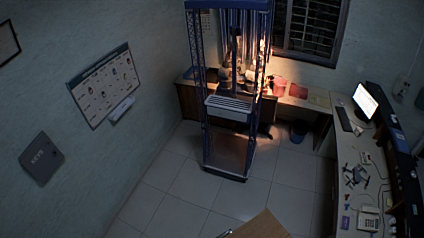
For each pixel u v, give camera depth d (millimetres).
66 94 1141
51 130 1062
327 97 2139
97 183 1611
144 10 1668
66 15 921
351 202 1144
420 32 1039
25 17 624
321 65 2076
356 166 1374
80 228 1391
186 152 2630
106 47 1395
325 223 1686
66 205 1237
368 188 1190
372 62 1696
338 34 1828
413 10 947
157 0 1788
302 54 2252
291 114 2796
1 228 567
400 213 872
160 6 1872
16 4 517
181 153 2622
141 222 1892
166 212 1990
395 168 1129
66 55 1048
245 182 2197
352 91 2098
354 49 1731
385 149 1417
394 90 1678
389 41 1397
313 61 2136
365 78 1881
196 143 2740
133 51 1729
